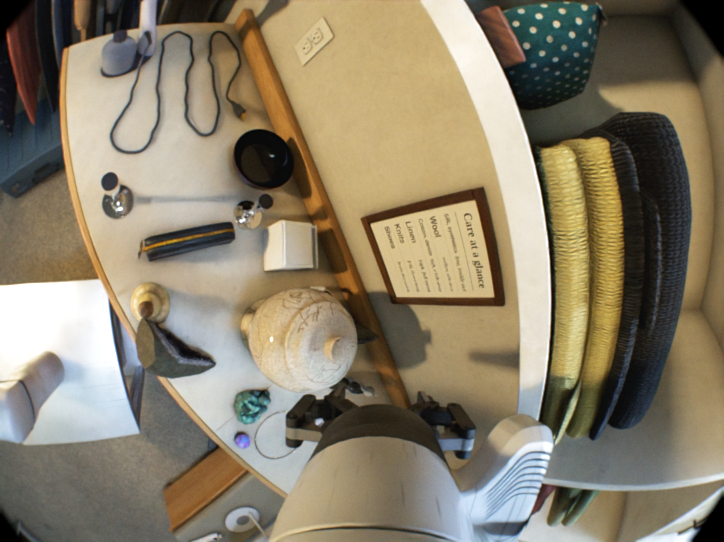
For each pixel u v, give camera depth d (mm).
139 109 314
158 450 855
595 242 95
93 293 373
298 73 459
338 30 345
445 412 181
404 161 433
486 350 515
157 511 705
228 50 441
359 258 644
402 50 312
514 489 60
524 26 93
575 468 139
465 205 394
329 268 687
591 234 98
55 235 574
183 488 781
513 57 88
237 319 494
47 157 407
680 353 126
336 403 180
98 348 369
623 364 87
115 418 364
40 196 477
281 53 450
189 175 419
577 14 58
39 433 165
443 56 282
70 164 222
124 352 739
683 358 117
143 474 741
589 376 115
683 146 93
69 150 214
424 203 437
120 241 321
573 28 69
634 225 68
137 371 733
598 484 105
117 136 291
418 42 288
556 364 127
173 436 941
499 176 95
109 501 505
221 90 449
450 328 557
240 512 732
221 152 468
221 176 472
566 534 214
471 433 132
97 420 323
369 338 593
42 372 189
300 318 354
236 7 420
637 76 103
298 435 146
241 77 483
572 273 100
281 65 471
